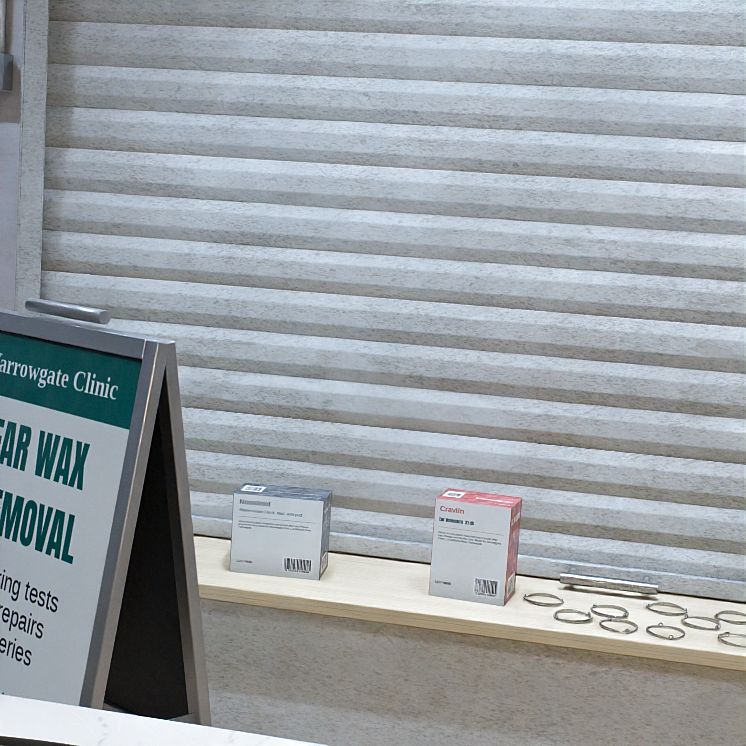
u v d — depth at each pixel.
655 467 2.577
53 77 2.793
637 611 2.459
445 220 2.636
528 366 2.619
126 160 2.769
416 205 2.644
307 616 2.453
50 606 2.039
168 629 2.113
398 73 2.634
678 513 2.577
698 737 2.316
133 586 2.154
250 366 2.750
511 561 2.462
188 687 2.098
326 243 2.694
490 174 2.609
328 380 2.719
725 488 2.550
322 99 2.670
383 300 2.675
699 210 2.522
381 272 2.673
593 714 2.354
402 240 2.656
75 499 2.030
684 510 2.576
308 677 2.466
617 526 2.605
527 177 2.593
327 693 2.461
